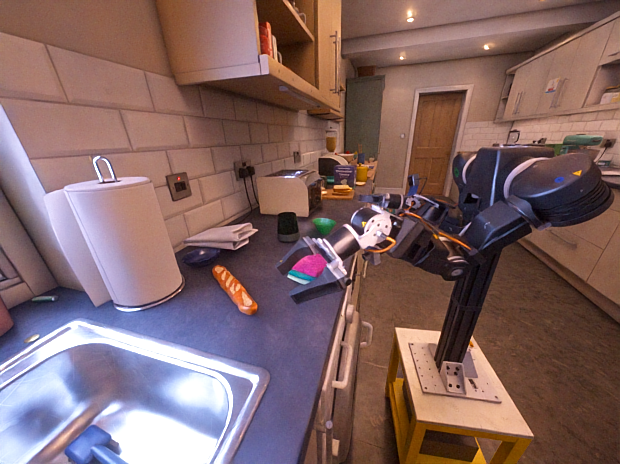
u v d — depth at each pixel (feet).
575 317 5.393
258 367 1.248
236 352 1.353
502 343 4.787
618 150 7.253
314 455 1.587
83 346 1.462
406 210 2.732
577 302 5.858
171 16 2.155
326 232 3.019
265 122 4.299
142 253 1.610
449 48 11.341
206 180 2.959
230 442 0.941
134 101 2.031
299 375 1.211
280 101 4.317
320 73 3.768
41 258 1.915
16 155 1.485
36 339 1.487
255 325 1.545
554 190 1.196
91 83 1.726
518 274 7.079
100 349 1.493
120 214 1.465
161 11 2.162
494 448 3.203
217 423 1.389
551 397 3.793
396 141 15.508
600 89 7.248
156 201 1.696
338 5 4.530
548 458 3.088
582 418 3.504
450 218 2.508
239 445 0.941
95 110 1.770
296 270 2.065
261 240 2.840
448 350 2.454
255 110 3.918
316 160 7.865
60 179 1.607
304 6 3.346
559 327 5.133
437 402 2.369
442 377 2.534
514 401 3.752
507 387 3.962
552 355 4.499
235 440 0.947
